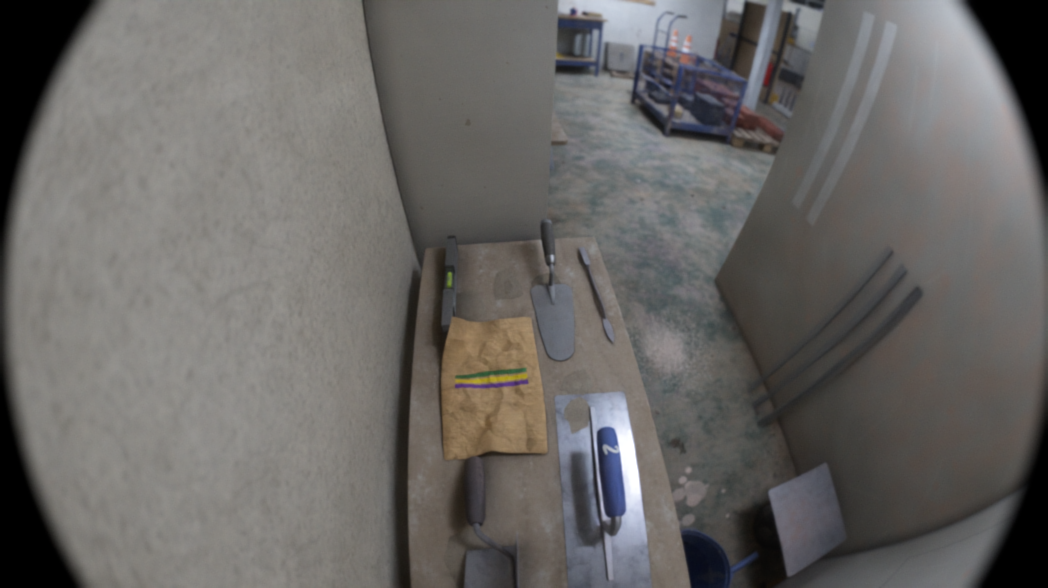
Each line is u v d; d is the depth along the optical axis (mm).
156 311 119
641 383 571
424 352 603
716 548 758
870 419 731
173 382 128
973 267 341
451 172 683
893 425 625
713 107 2735
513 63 517
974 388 326
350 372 411
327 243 369
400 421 595
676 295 1684
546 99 580
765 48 3035
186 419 134
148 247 112
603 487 399
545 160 687
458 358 587
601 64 4570
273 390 240
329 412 338
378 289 552
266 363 235
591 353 608
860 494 705
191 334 150
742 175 2588
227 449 167
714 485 1095
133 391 94
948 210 405
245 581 133
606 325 643
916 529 407
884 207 652
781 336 1238
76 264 58
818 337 1017
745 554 904
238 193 200
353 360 425
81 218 58
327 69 322
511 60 512
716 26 3910
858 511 691
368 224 513
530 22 458
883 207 656
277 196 258
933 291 497
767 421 1189
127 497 68
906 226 576
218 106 156
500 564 381
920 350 547
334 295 384
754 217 1352
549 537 417
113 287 85
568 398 553
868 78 553
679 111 2927
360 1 372
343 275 414
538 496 455
